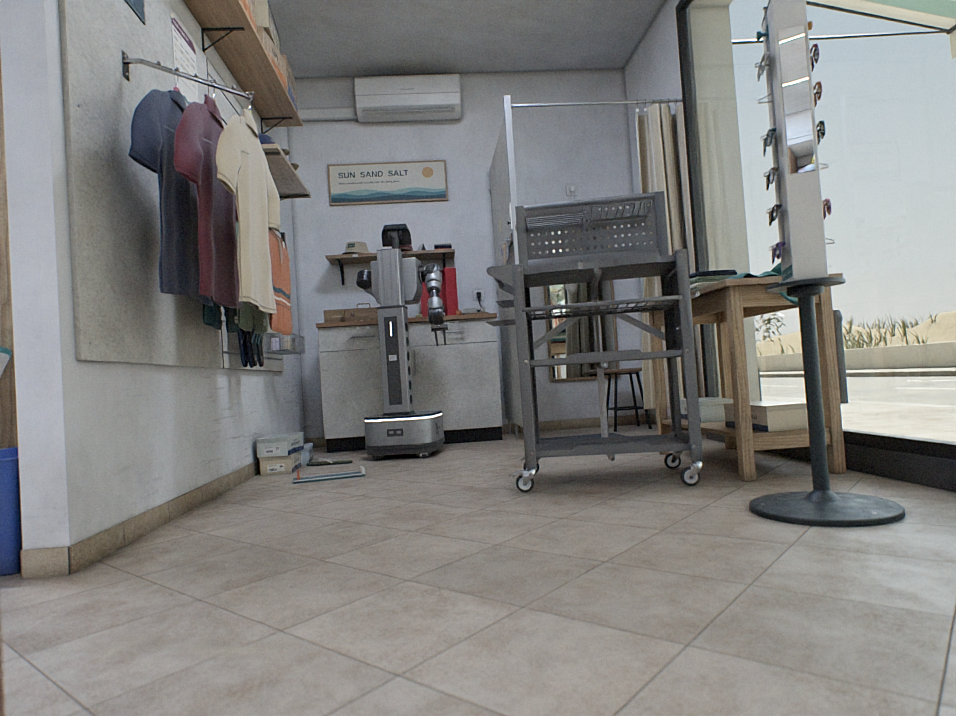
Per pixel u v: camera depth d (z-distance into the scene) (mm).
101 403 1886
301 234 4819
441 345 4363
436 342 4123
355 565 1583
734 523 1748
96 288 1865
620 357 2376
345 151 4864
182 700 939
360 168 4852
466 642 1079
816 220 1769
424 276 3935
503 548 1650
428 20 4188
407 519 2073
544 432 4780
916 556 1370
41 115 1711
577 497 2249
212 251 2013
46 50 1718
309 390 4784
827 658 938
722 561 1424
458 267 4897
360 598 1336
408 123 4907
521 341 2406
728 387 3210
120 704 940
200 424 2666
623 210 2609
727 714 807
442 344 4365
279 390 4066
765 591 1223
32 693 995
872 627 1033
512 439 4418
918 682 853
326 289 4819
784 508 1784
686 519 1829
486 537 1774
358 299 4833
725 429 2556
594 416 4934
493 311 4905
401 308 3723
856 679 872
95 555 1788
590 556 1528
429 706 875
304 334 4795
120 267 2020
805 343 1833
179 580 1554
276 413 3952
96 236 1884
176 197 2089
